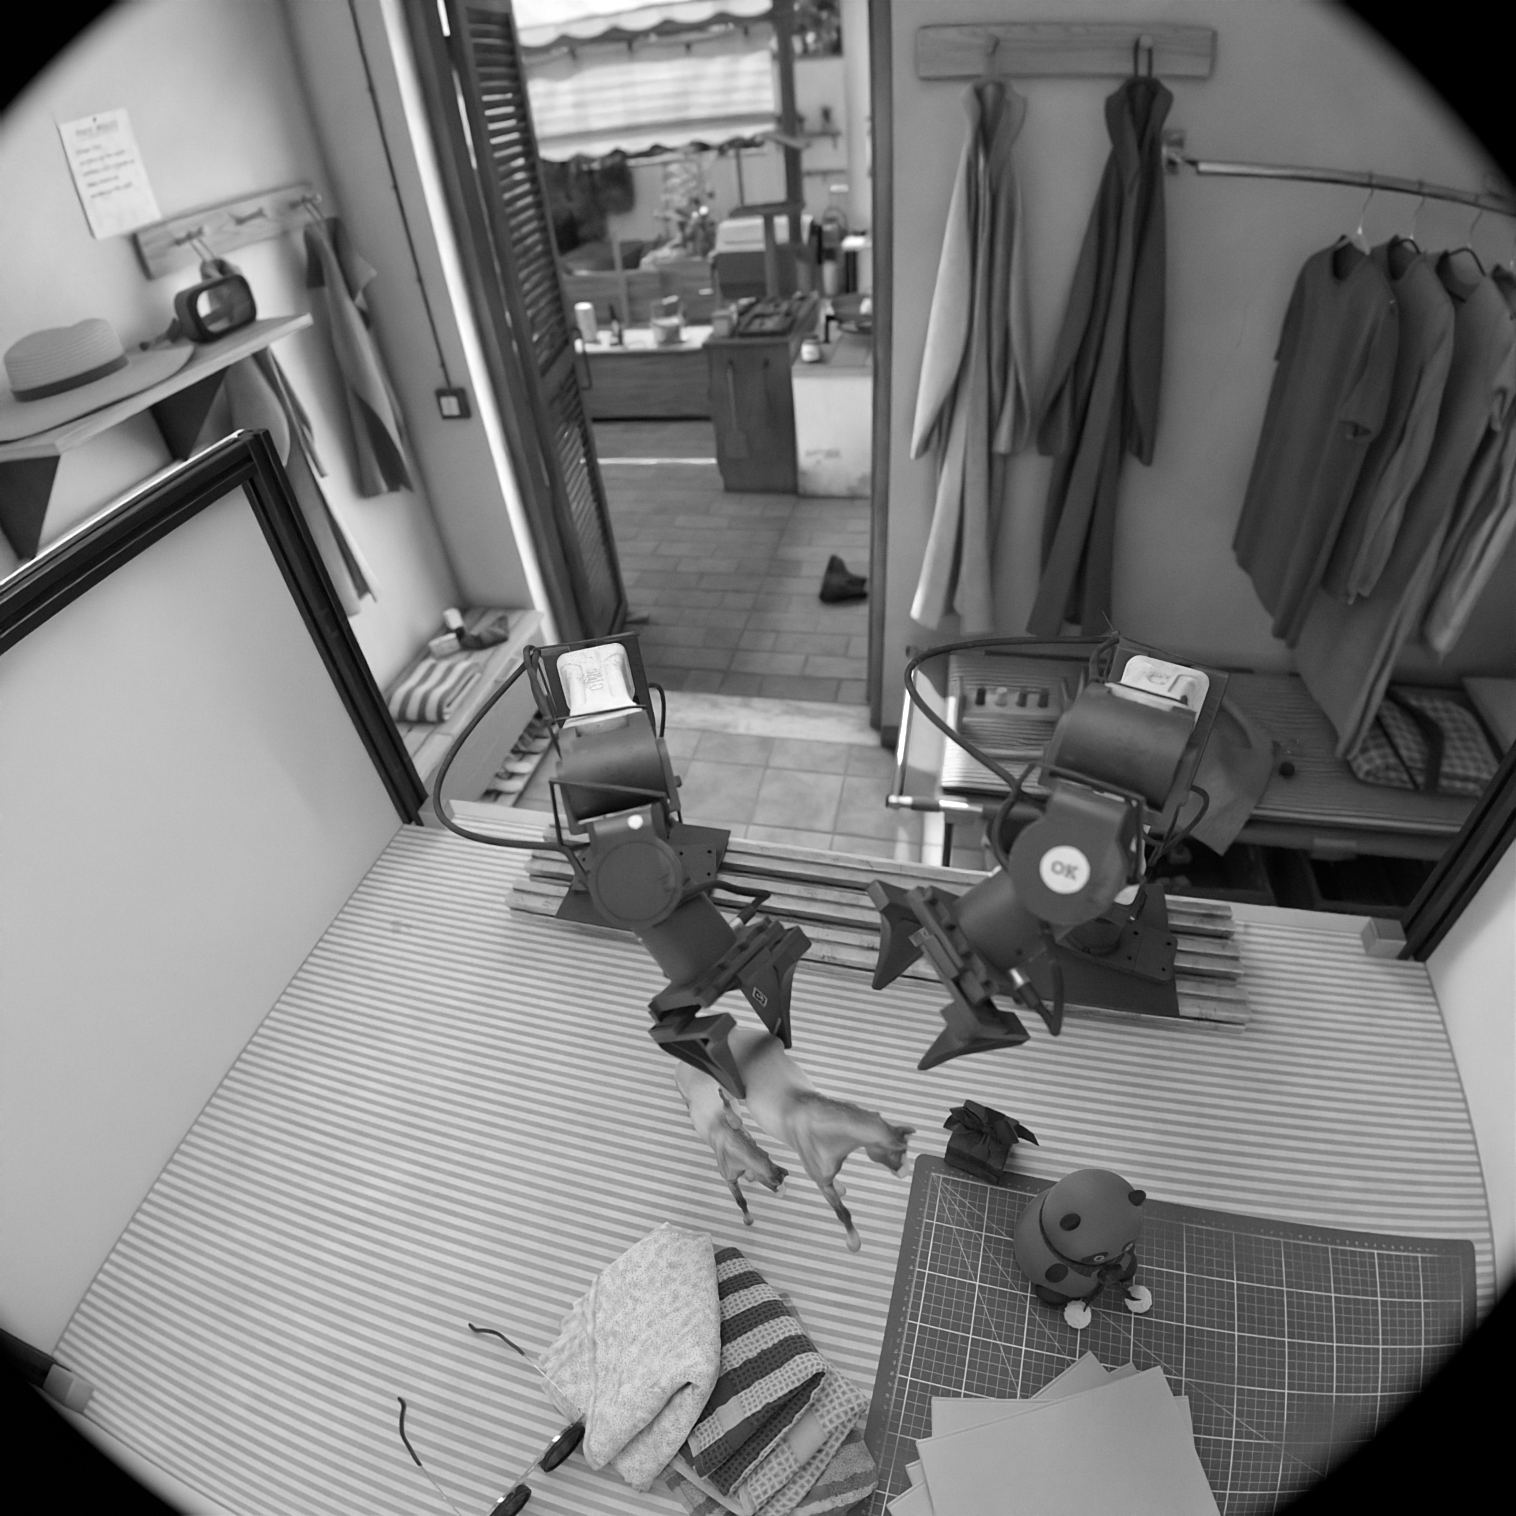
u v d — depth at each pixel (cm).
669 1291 74.5
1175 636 214.1
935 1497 60.3
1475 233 136.6
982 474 183.9
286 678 106.6
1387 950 96.6
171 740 90.1
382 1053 102.1
